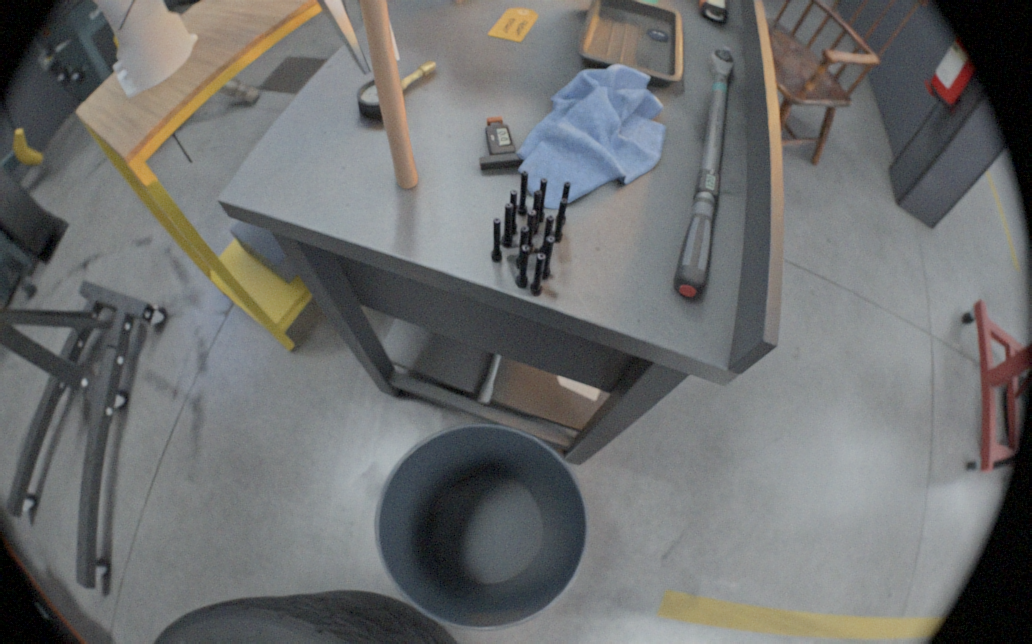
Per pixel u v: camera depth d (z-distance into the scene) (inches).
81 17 49.97
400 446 50.76
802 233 62.99
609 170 21.32
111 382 47.19
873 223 64.79
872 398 52.18
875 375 53.55
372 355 41.42
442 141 22.73
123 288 58.65
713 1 27.96
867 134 75.05
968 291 59.89
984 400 46.01
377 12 13.08
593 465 50.01
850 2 92.65
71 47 55.01
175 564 43.37
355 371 54.15
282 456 49.86
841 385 53.13
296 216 20.96
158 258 60.70
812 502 47.05
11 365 52.51
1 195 44.15
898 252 62.55
